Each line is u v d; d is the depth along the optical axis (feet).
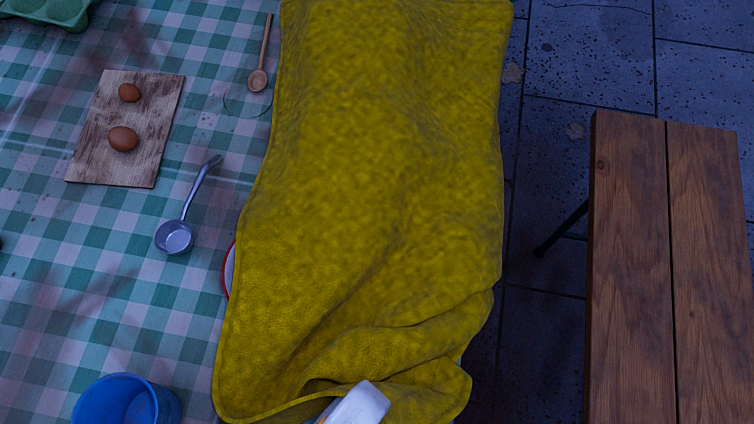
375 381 1.442
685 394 2.421
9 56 2.101
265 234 1.599
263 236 1.597
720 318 2.565
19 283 1.722
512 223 4.351
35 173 1.887
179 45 2.127
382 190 1.687
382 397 0.987
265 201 1.688
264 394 1.541
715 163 2.916
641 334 2.532
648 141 2.972
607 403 2.404
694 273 2.657
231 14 2.195
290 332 1.491
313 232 1.605
